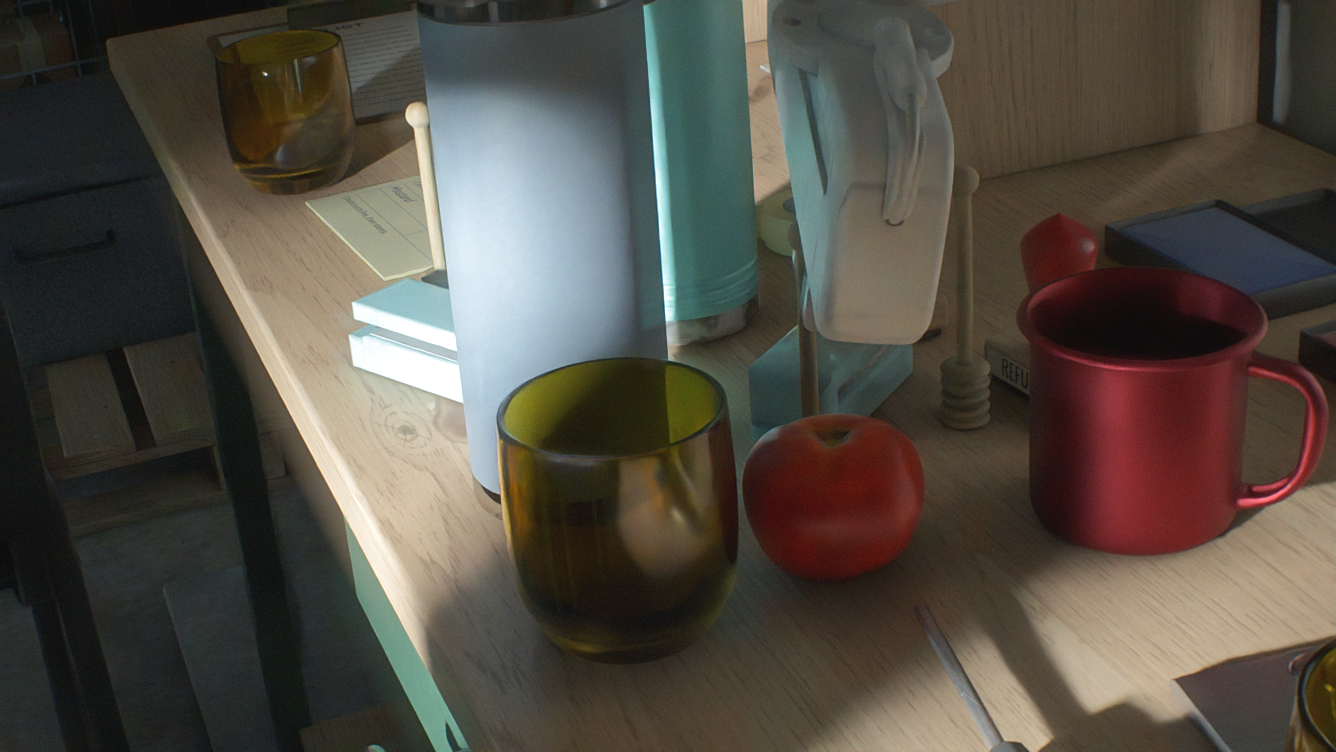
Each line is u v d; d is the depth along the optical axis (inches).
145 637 96.77
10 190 112.63
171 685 92.43
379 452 31.47
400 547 28.49
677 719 23.80
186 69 56.03
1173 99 41.52
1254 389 30.46
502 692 24.73
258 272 39.71
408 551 28.36
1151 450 25.23
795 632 25.35
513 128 25.17
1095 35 40.17
